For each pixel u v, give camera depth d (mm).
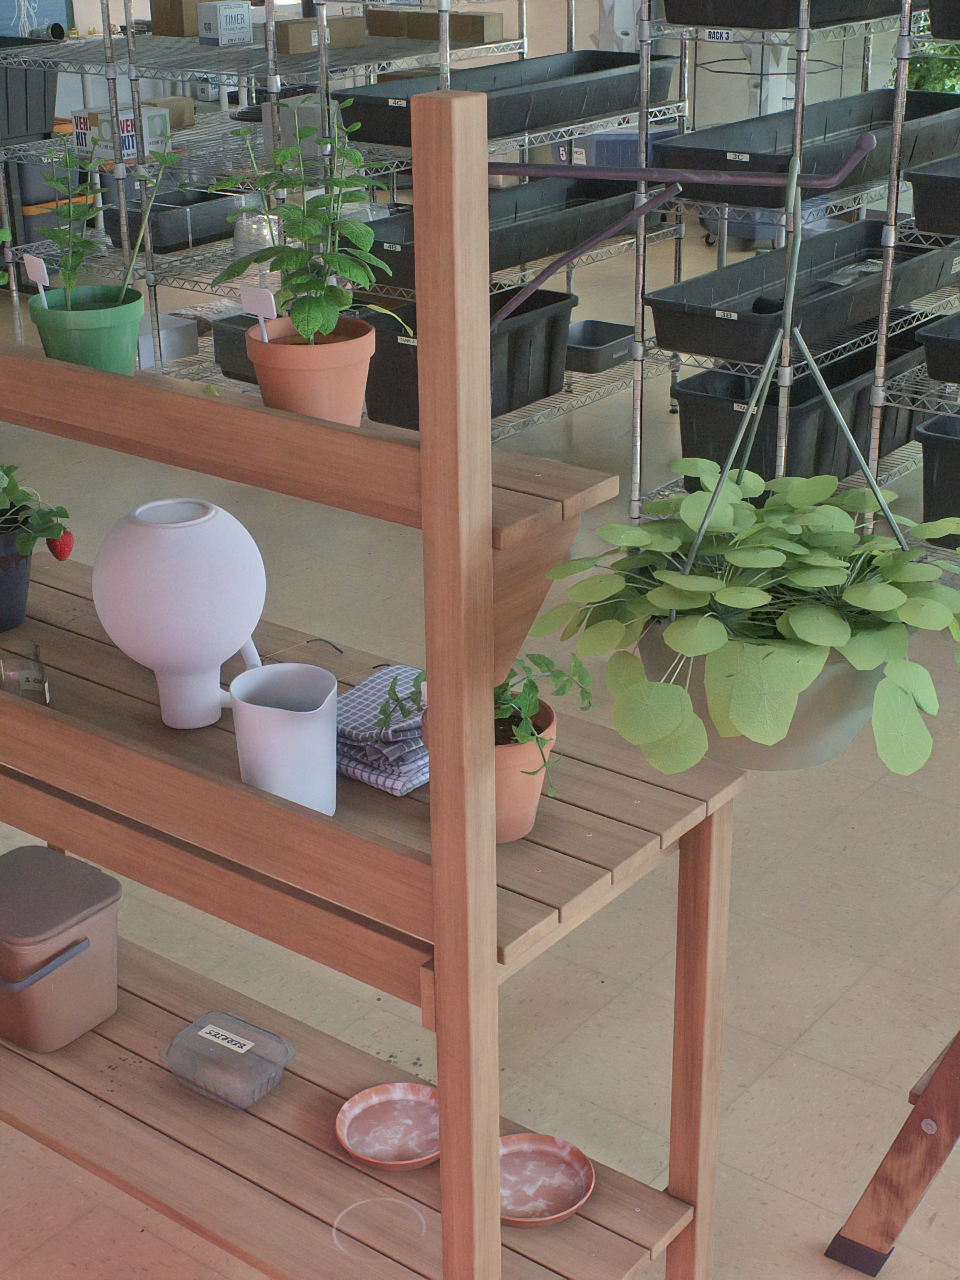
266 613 4723
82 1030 2607
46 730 2050
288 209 1705
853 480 5172
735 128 4914
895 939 3304
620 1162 2761
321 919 1877
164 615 2068
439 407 1529
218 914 1981
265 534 5256
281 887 1912
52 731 2044
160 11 6433
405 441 1593
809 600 1534
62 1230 2642
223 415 1711
